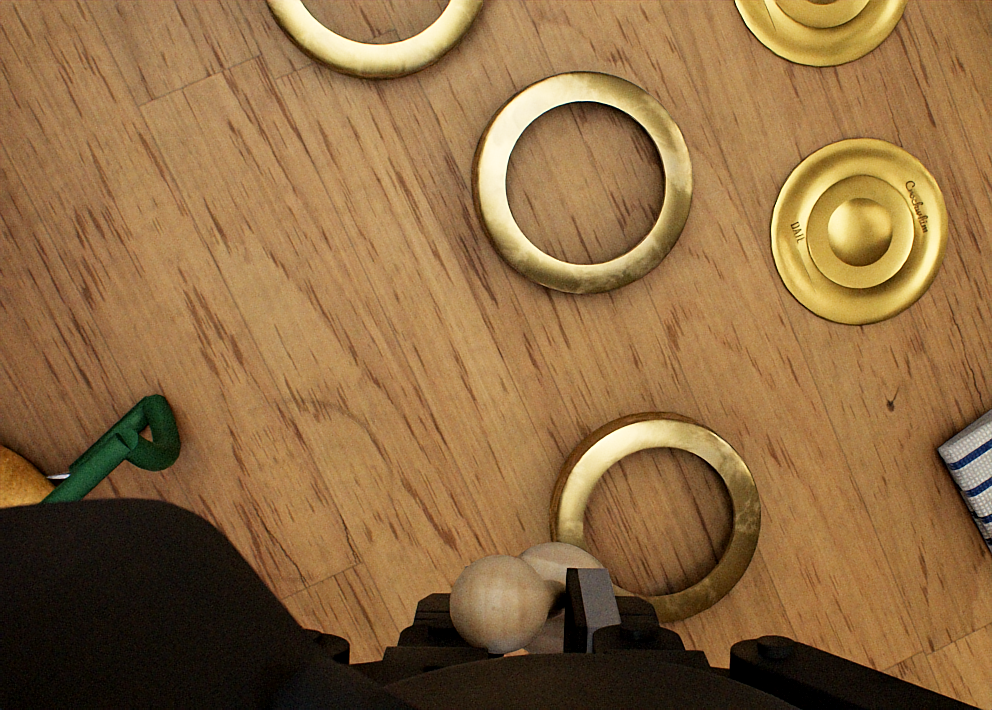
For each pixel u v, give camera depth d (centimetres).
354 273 47.6
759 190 49.9
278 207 46.8
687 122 49.1
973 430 51.4
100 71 45.2
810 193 50.2
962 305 52.0
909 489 52.7
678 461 50.8
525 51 47.7
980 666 54.3
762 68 49.3
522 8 47.4
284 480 48.2
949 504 53.1
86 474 40.5
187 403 47.2
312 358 47.8
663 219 47.9
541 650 25.8
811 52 49.4
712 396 50.7
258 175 46.6
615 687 10.0
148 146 45.8
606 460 48.7
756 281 50.4
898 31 50.1
